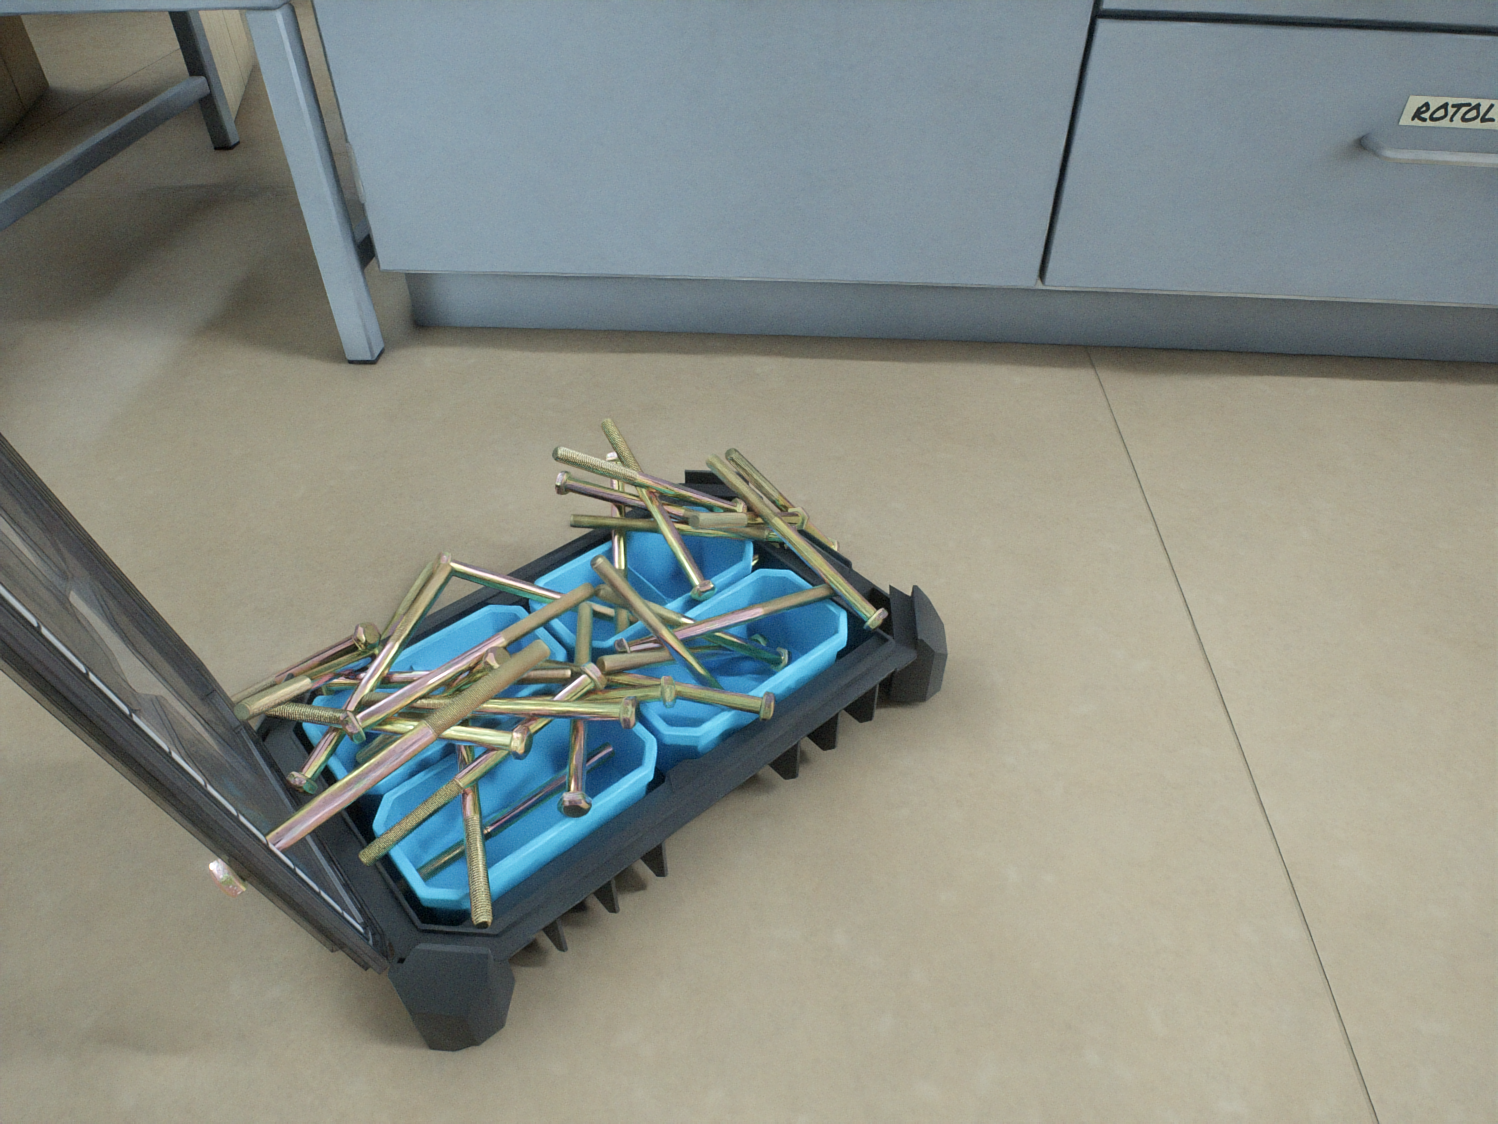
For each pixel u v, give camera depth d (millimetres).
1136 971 491
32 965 493
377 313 1016
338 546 739
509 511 770
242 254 1129
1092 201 800
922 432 849
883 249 841
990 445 834
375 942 412
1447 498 779
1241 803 565
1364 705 619
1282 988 483
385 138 804
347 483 798
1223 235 811
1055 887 527
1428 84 720
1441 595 695
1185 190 788
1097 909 517
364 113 791
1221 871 533
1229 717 614
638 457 823
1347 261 818
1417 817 557
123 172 1337
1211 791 572
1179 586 704
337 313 901
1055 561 724
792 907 519
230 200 1253
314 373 927
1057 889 526
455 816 528
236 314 1018
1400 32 699
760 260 856
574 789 479
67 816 560
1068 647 659
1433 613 681
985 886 528
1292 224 800
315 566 722
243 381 918
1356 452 827
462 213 844
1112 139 766
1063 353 949
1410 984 483
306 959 497
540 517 764
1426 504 773
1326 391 899
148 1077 453
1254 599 693
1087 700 624
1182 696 626
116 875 532
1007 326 952
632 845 484
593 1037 469
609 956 499
